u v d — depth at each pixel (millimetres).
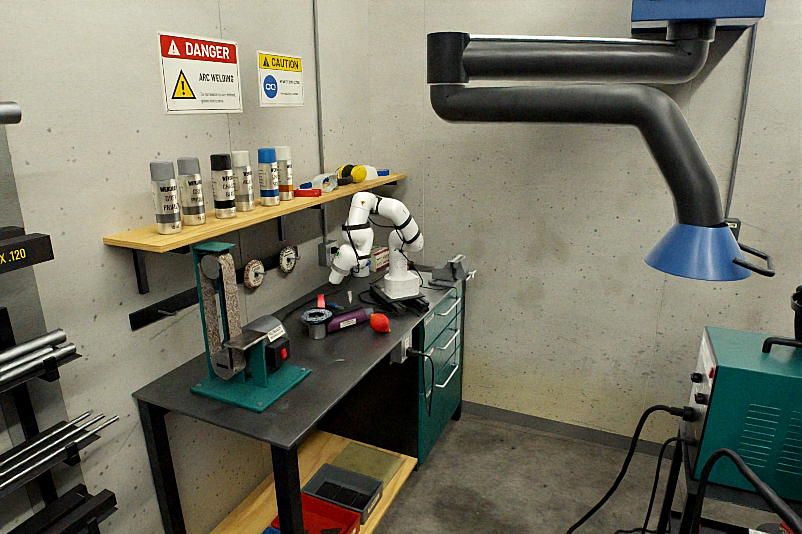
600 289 2456
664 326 2372
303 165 2222
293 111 2110
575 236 2440
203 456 1843
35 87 1167
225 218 1599
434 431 2455
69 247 1296
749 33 1932
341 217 2574
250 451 2099
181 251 1385
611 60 1798
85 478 1402
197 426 1800
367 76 2650
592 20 2160
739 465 1135
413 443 2303
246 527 1919
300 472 2227
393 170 2755
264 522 1945
